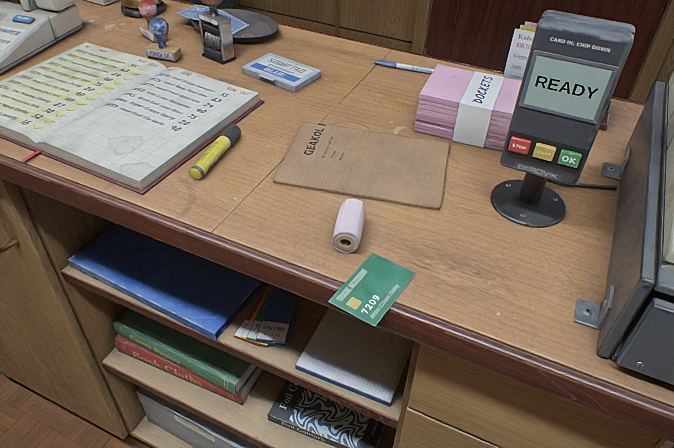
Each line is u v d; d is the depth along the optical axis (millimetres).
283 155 729
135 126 739
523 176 709
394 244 604
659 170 544
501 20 2344
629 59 2206
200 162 680
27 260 924
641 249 461
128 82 834
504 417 605
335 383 783
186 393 1068
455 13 2400
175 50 919
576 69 497
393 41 2607
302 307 893
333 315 869
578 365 492
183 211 636
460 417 642
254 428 1018
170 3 1135
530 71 515
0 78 867
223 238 608
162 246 965
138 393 1244
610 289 518
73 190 665
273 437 1005
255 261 586
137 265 929
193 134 731
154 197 654
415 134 778
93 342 1075
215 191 666
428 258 589
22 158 706
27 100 783
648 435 523
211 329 832
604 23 489
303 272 569
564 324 527
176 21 1064
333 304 536
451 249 601
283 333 828
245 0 2833
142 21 1059
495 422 618
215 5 879
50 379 1274
